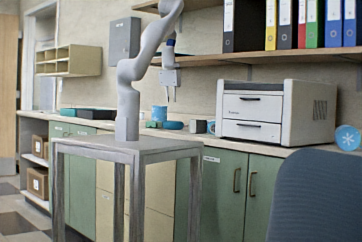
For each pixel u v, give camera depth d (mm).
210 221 1817
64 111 3122
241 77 2269
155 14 2865
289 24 1678
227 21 1957
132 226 1396
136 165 1369
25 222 3245
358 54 1487
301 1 1629
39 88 8240
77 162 2818
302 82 1541
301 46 1641
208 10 2455
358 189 655
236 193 1695
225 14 1965
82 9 3732
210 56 2048
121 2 3207
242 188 1670
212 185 1804
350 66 1760
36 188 3664
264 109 1600
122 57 3027
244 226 1670
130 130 1622
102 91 3452
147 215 2188
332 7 1515
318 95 1628
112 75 3322
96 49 3410
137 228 1381
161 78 2195
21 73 5029
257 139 1630
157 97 2863
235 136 1721
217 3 2327
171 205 2028
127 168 2327
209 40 2456
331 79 1838
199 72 2531
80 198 2800
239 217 1684
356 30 1449
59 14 4138
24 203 3813
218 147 1799
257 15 2035
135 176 1374
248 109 1663
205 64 2387
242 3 1955
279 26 1717
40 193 3603
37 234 2984
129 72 1593
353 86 1752
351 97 1762
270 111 1577
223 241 1756
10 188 4375
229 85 1741
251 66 2207
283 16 1699
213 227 1803
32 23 5021
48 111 3695
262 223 1590
